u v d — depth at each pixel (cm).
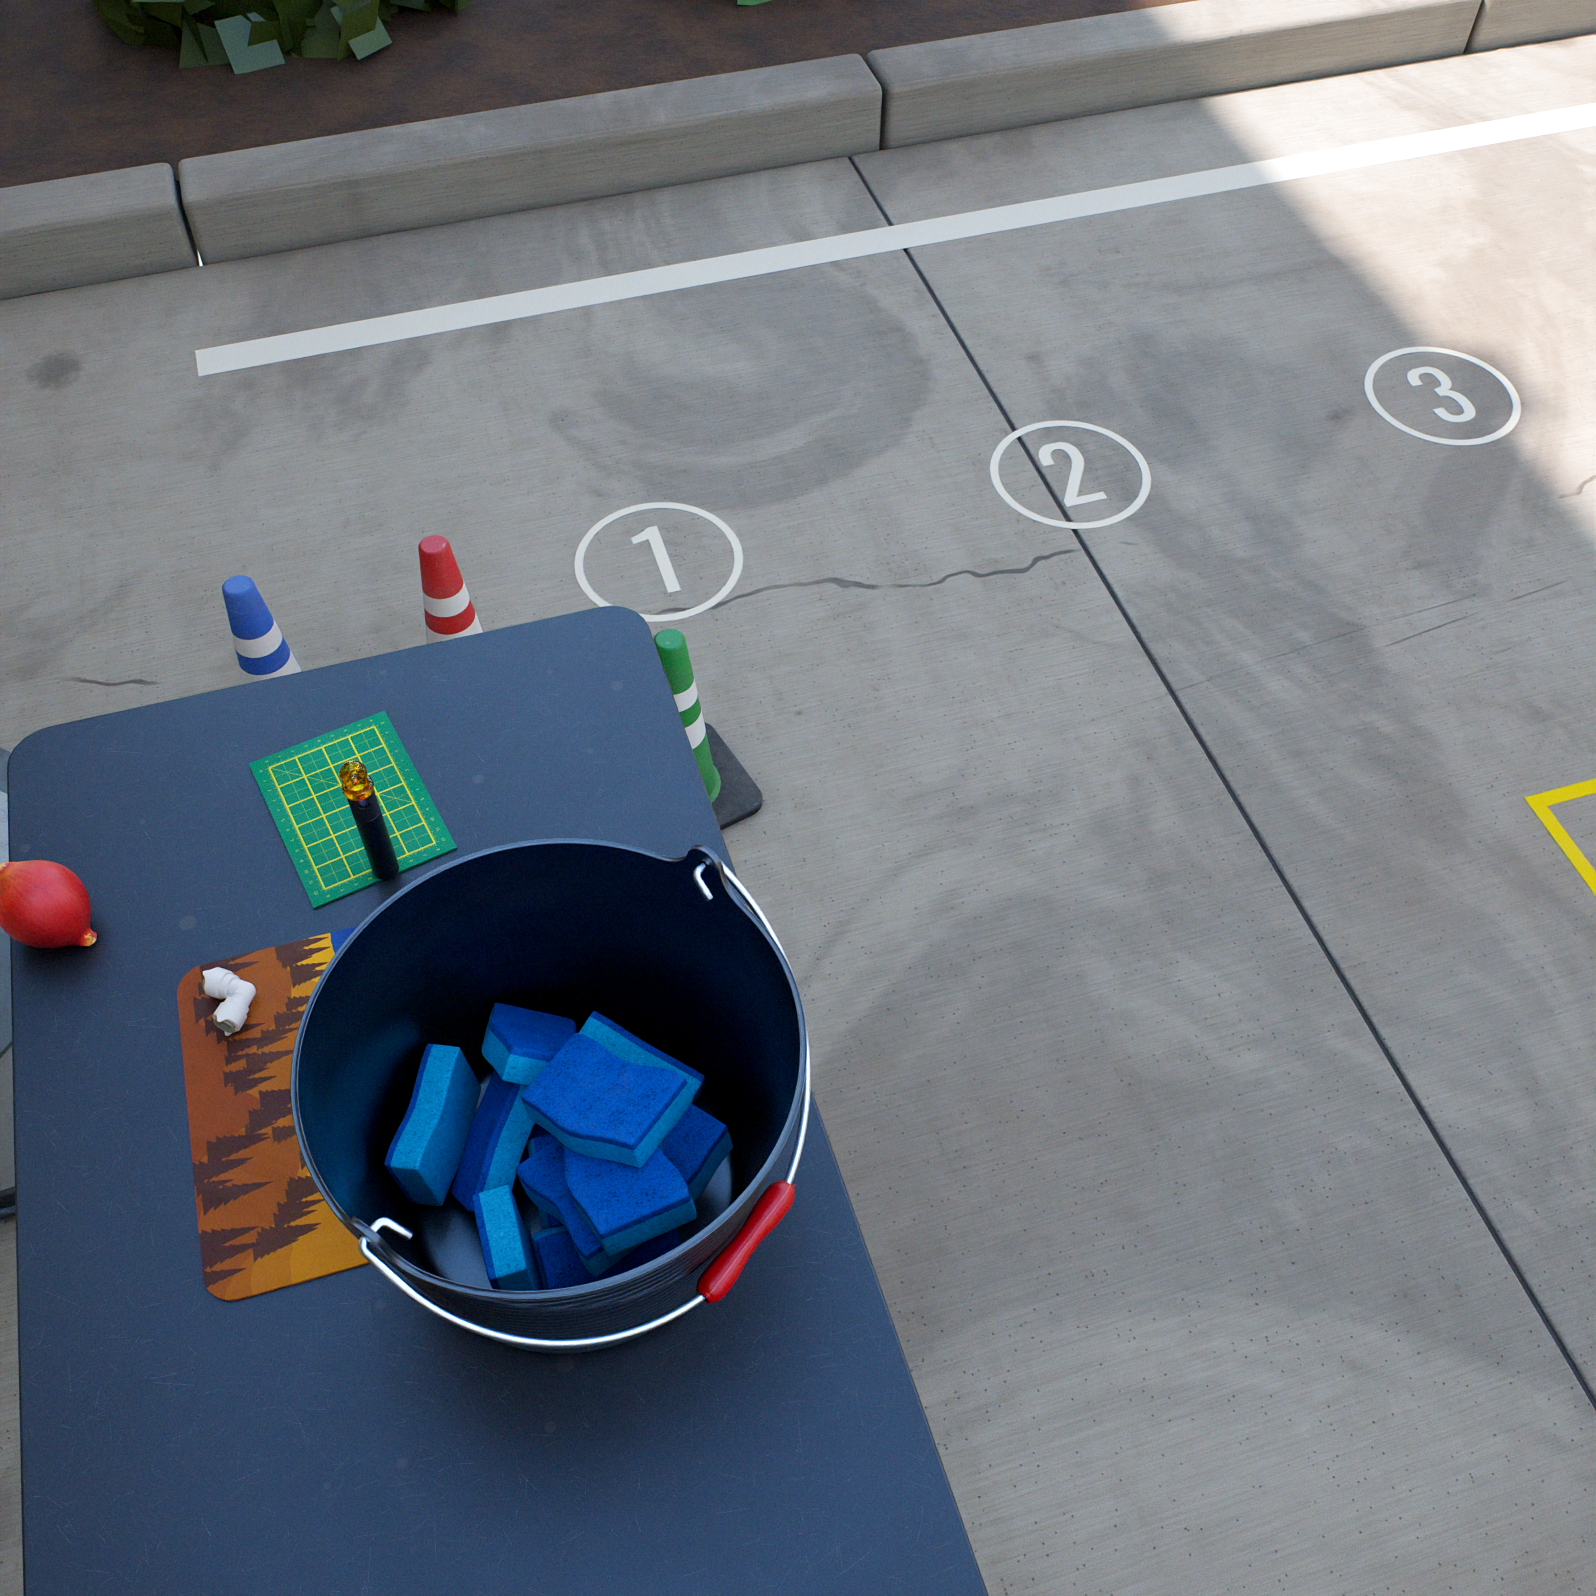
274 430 285.9
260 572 264.4
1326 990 216.5
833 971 218.3
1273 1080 208.3
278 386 293.4
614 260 317.0
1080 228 323.9
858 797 236.3
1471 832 232.5
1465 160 339.5
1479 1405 183.3
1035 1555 173.7
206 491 276.2
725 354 299.1
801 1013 104.7
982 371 296.3
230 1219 119.2
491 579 263.4
